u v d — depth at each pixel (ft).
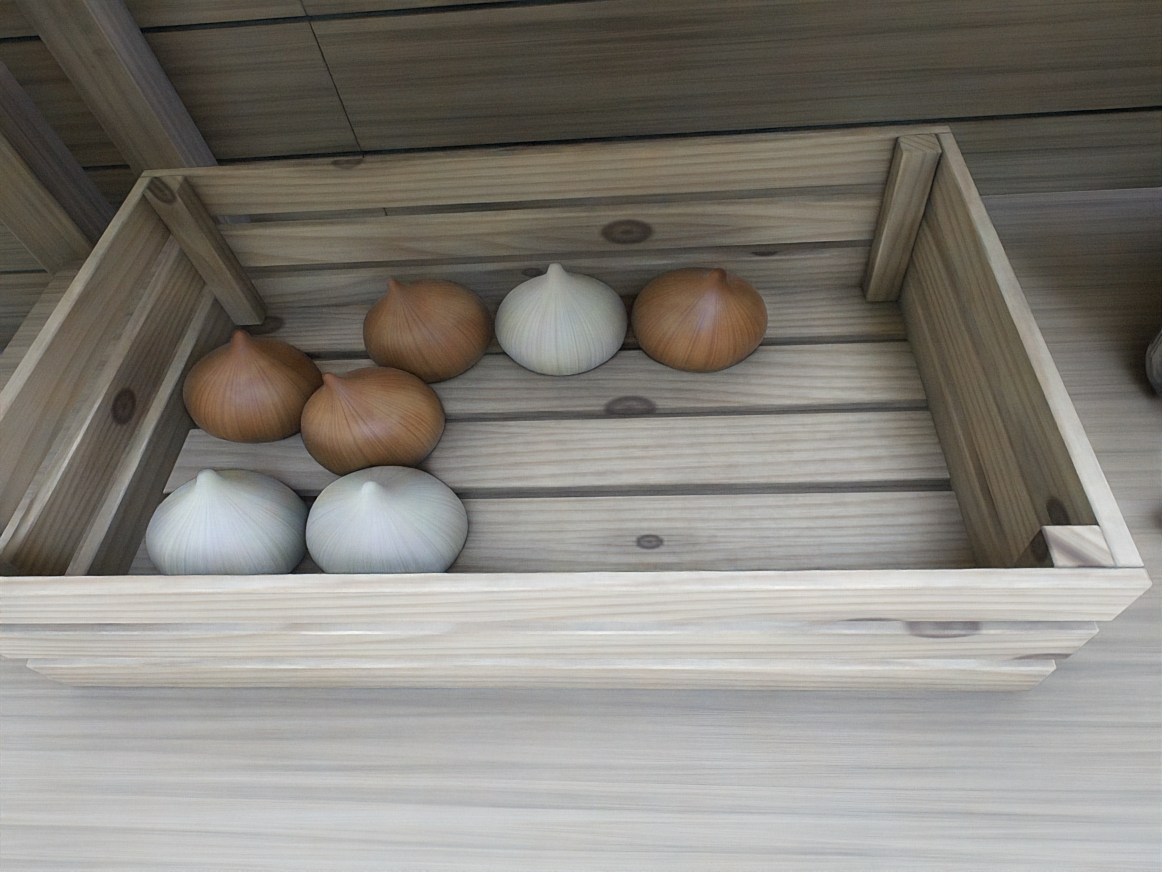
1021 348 1.161
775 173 1.572
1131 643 1.289
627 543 1.453
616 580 0.972
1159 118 2.068
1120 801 1.151
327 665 1.253
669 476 1.536
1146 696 1.237
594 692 1.314
